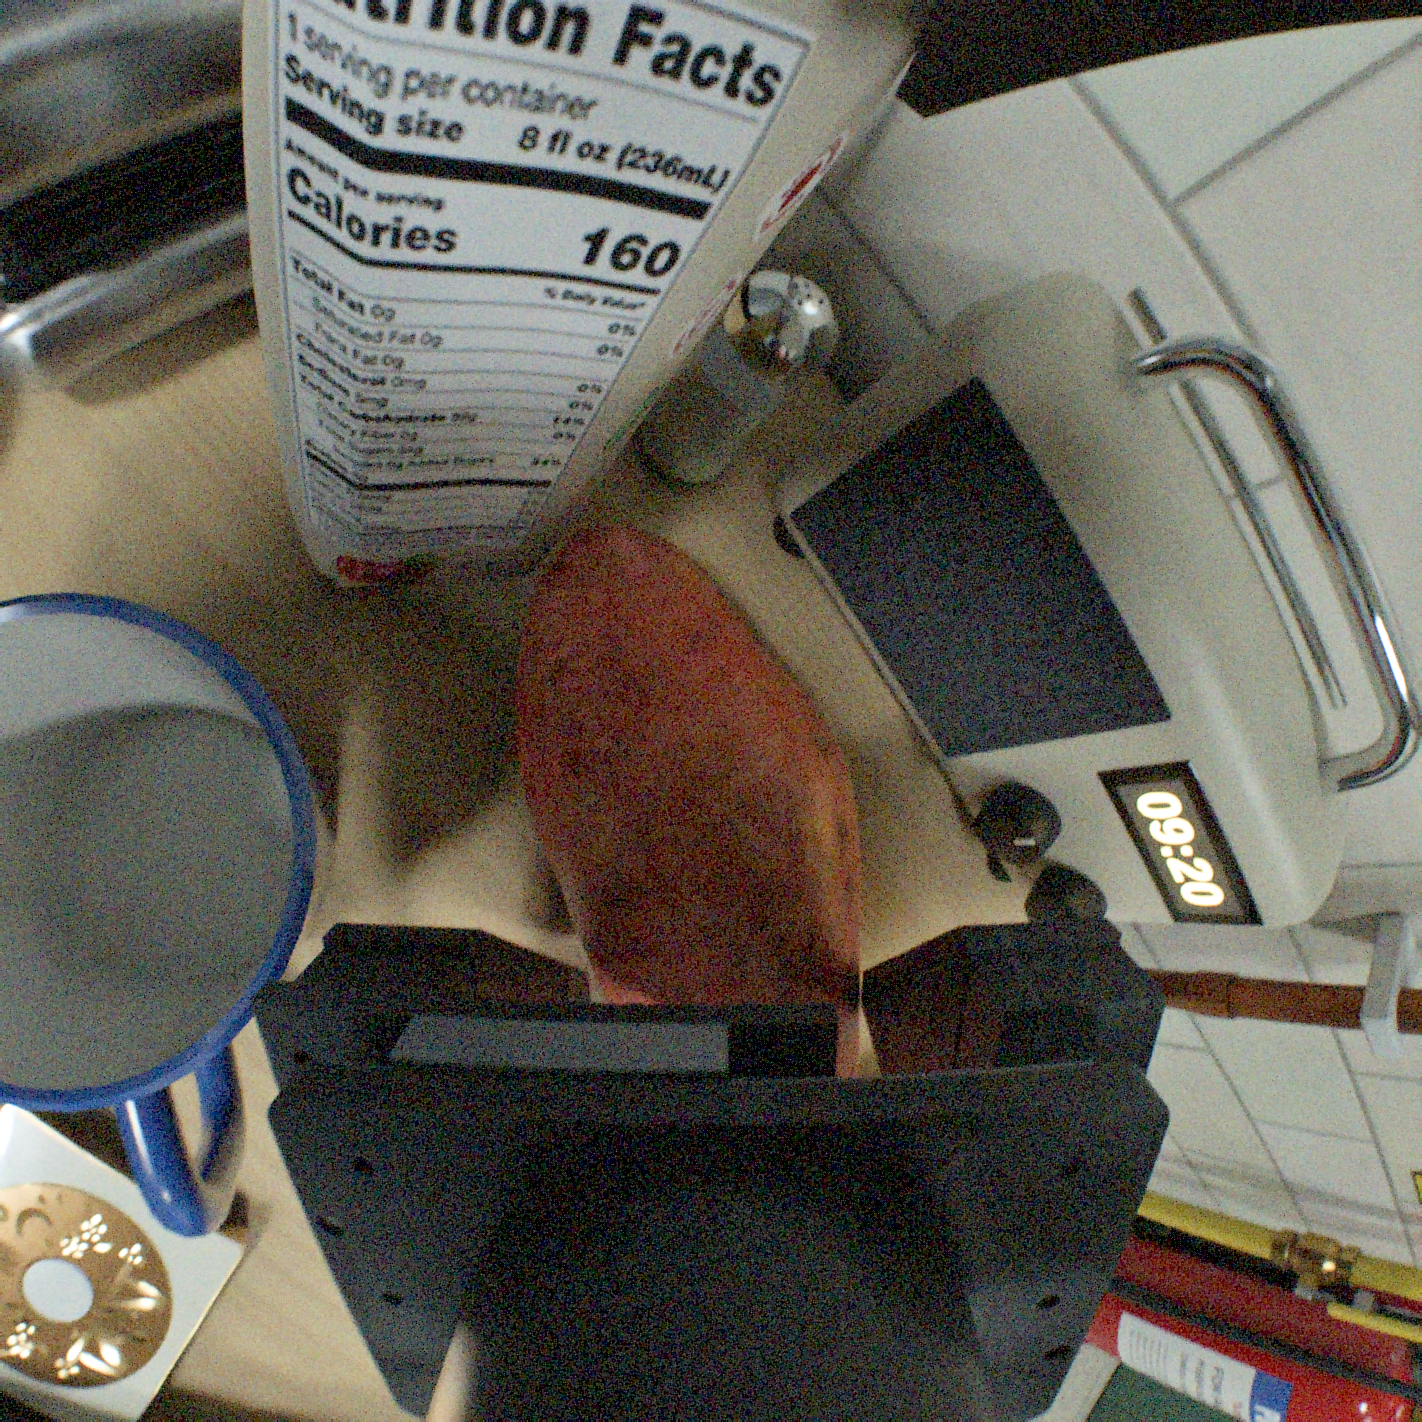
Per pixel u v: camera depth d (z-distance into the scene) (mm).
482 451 128
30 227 119
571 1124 67
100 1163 130
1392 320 159
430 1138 68
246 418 189
